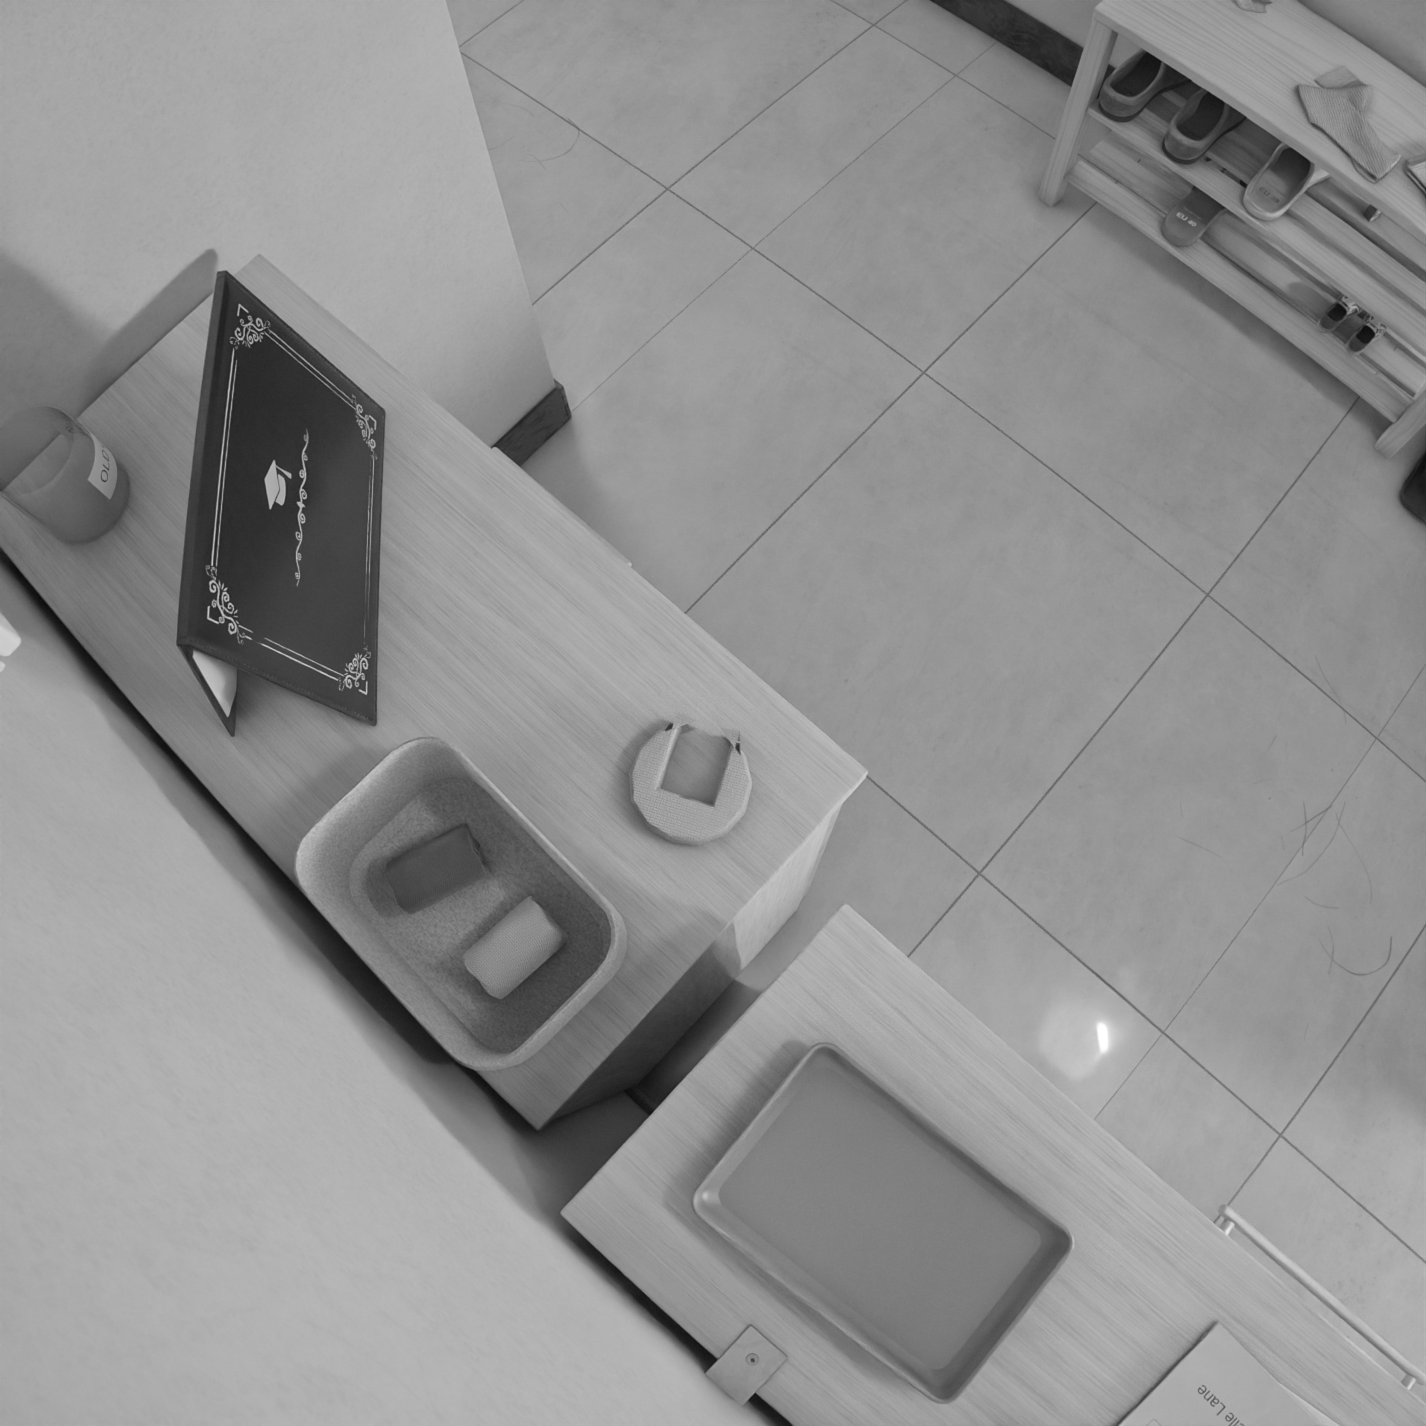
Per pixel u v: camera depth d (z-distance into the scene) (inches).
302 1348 13.01
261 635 30.81
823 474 74.06
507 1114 33.90
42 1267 10.15
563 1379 18.76
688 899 34.62
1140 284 78.02
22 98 31.26
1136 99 67.97
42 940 16.87
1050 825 67.58
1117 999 64.70
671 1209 26.69
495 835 34.99
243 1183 15.76
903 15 85.57
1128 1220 26.39
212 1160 15.57
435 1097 28.96
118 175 36.41
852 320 77.30
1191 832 67.31
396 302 53.90
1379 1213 60.77
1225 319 77.22
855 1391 25.41
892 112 82.55
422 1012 30.48
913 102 82.84
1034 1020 64.48
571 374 76.37
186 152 38.08
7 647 15.05
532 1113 32.93
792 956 65.73
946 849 67.29
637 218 79.95
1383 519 72.86
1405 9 58.75
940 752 68.90
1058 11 78.46
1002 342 76.69
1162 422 74.91
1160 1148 62.30
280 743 36.12
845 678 70.24
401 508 38.32
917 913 66.29
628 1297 26.55
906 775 68.54
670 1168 26.96
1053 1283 26.02
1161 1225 26.33
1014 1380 25.39
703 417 75.30
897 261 78.62
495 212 54.87
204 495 29.12
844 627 71.14
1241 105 60.96
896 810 67.97
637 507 73.56
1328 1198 61.15
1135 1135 62.54
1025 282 78.07
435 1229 20.56
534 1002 33.60
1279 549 72.30
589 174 81.18
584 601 37.29
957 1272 26.02
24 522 38.54
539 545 37.85
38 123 32.38
